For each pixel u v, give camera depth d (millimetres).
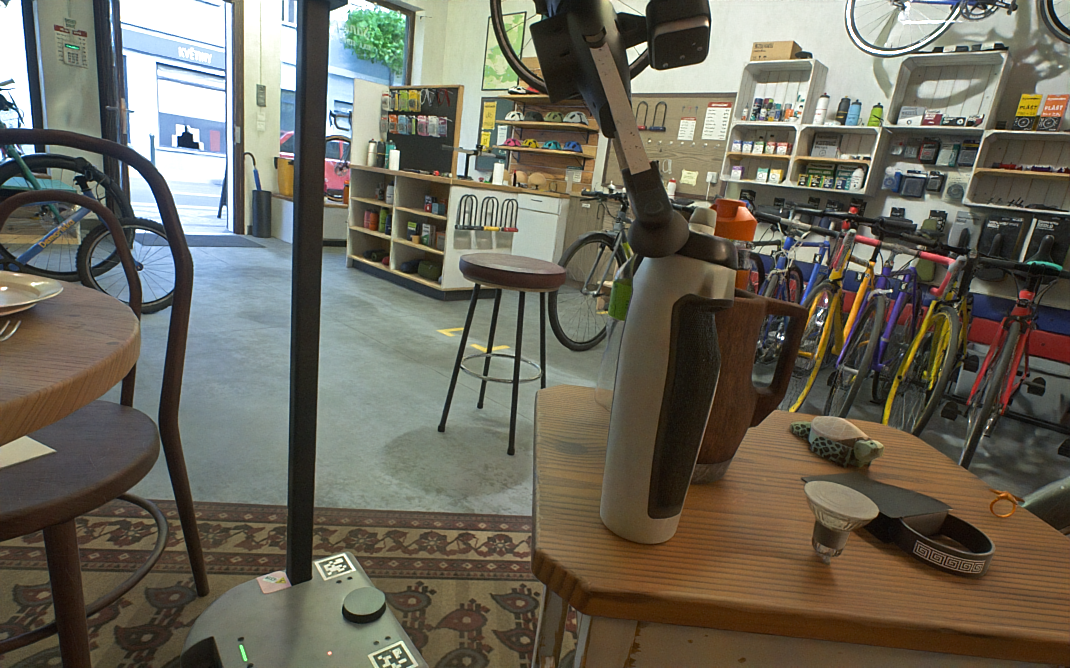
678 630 422
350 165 4807
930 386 2365
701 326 373
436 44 7083
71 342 480
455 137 4343
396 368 2701
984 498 573
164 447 1017
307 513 1018
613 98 390
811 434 650
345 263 5207
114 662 1021
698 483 517
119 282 3538
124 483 800
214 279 3943
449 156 4428
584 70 428
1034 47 3454
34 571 1200
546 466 517
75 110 4841
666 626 421
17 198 912
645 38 452
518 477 1859
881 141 3870
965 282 2124
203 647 907
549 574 391
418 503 1639
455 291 4269
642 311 380
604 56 411
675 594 372
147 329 2769
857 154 4147
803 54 4097
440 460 1899
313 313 924
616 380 413
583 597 371
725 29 4728
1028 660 385
